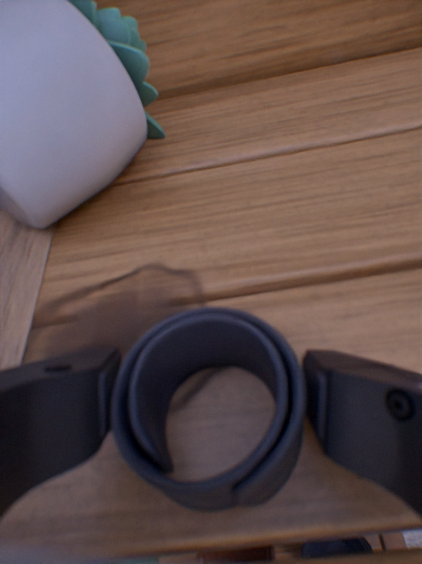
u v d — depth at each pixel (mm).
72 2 150
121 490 111
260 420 116
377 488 101
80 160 152
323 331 130
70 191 159
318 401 92
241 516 102
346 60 242
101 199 195
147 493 109
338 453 87
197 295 148
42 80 134
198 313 107
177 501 102
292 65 242
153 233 174
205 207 178
